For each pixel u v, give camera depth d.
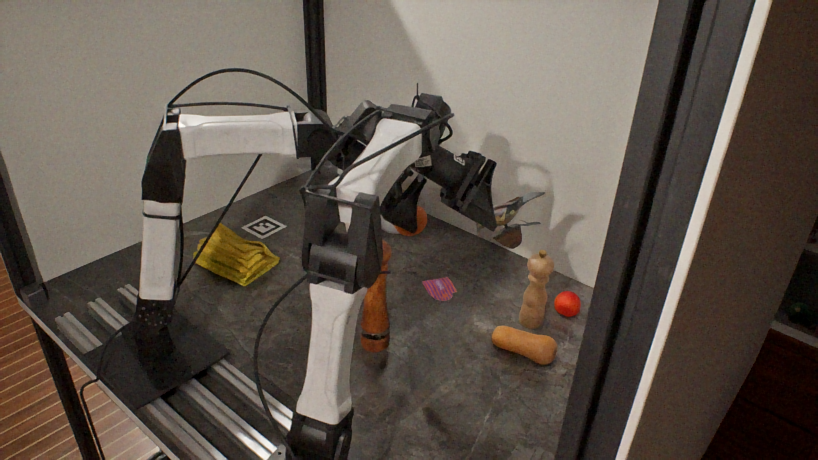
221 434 1.080
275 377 1.201
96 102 1.366
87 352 1.185
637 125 0.306
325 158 0.833
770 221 0.535
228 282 1.451
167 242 1.052
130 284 1.430
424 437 1.093
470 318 1.374
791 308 1.593
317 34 1.726
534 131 1.426
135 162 1.492
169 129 0.935
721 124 0.280
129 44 1.375
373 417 1.127
